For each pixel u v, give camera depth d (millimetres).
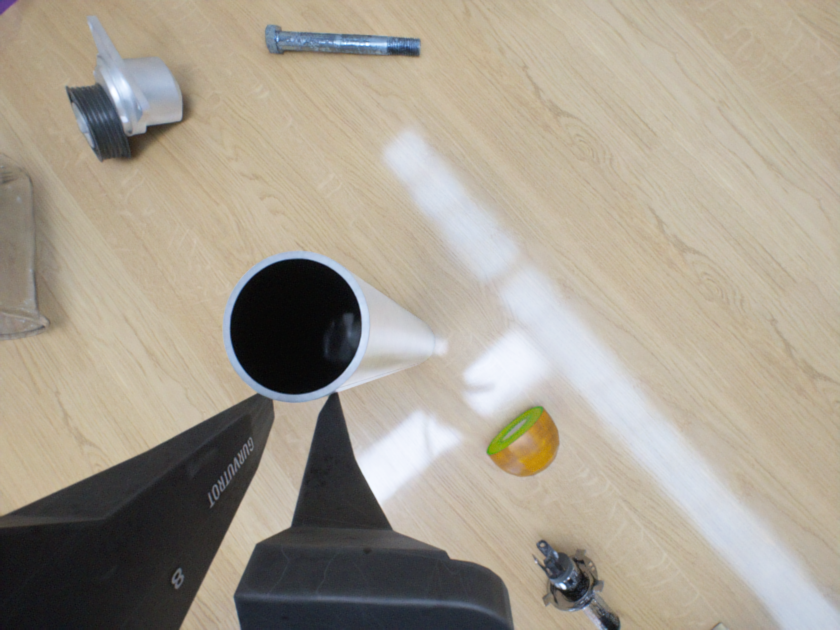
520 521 343
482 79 372
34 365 391
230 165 387
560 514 341
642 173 354
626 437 340
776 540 325
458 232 364
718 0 358
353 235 372
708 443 334
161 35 403
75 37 411
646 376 342
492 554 343
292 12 393
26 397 389
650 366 342
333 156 379
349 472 83
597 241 353
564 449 344
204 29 400
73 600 64
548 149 362
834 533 322
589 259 353
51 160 404
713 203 347
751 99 350
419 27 380
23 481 384
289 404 367
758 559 325
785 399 332
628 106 359
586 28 367
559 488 342
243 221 383
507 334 354
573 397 346
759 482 329
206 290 381
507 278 358
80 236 396
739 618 324
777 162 345
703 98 354
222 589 361
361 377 128
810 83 347
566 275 353
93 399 383
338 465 85
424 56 378
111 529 70
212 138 391
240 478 107
